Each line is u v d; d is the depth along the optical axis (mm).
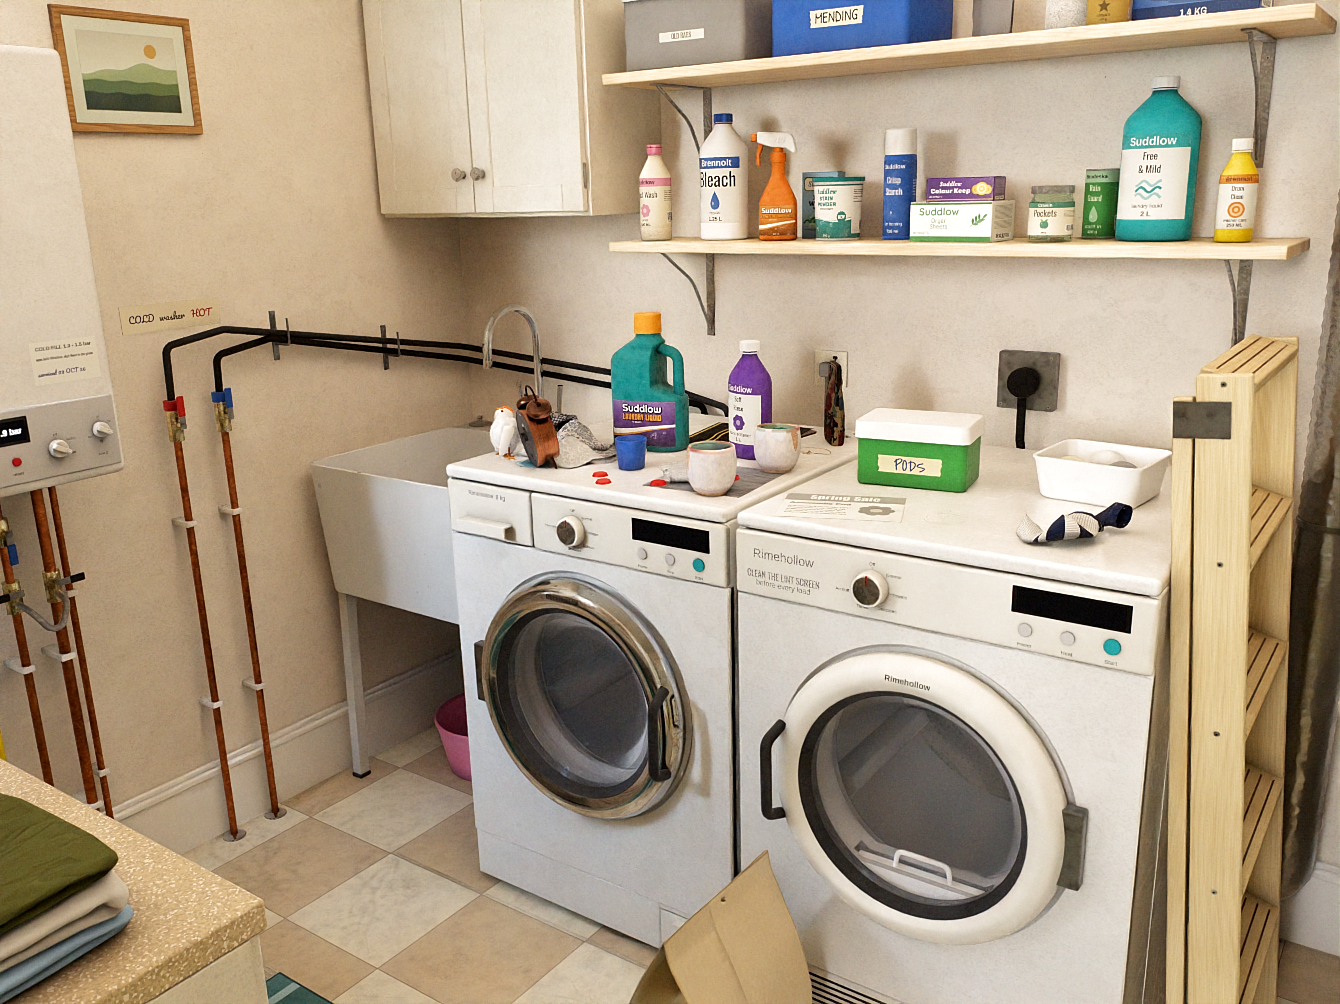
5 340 1962
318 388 2896
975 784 2366
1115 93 2150
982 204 2138
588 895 2396
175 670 2671
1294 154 2006
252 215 2676
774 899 1933
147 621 2596
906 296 2487
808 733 1907
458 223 3211
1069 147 2220
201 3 2504
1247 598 1543
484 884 2581
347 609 2925
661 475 2196
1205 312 2148
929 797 2289
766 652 1971
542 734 2388
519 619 2254
